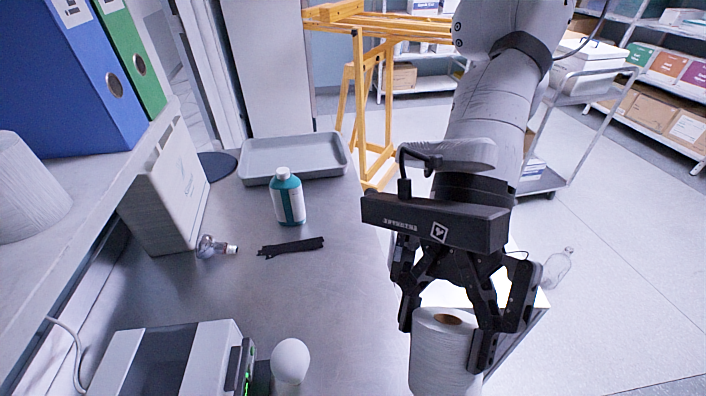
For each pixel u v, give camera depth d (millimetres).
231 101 2187
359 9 1856
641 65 2669
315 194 896
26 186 236
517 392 1251
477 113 258
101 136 336
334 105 3536
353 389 500
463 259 257
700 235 1898
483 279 260
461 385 252
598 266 1729
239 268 693
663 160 2549
